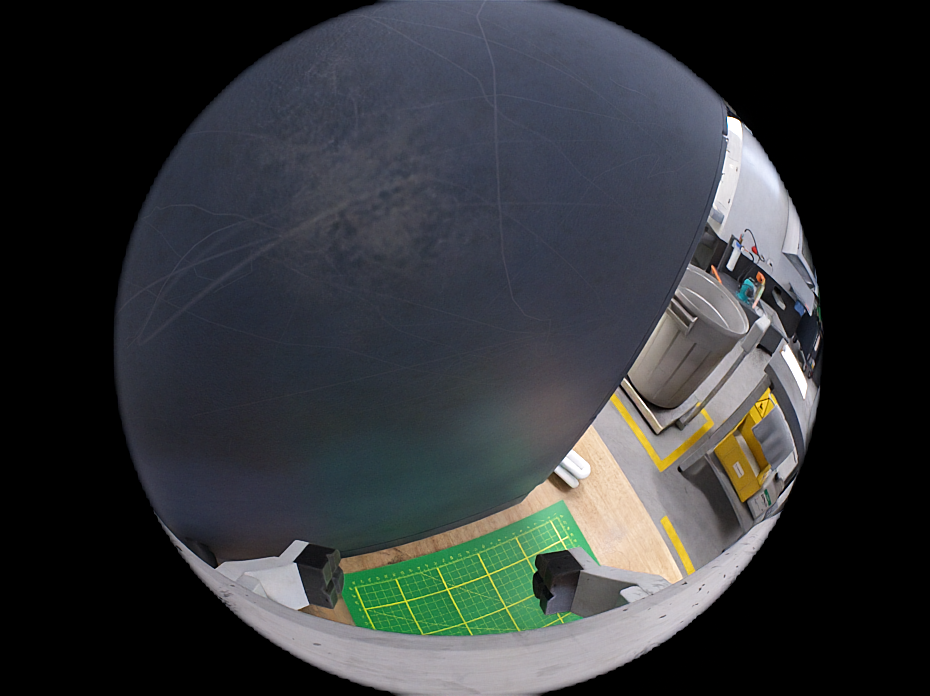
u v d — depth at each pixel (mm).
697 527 1086
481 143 59
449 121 53
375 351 90
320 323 76
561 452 256
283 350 76
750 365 2035
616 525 347
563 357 137
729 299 1301
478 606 266
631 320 142
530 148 64
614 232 94
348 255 66
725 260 2497
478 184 66
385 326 86
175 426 71
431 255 76
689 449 1433
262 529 157
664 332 1312
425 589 277
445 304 89
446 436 146
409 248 72
